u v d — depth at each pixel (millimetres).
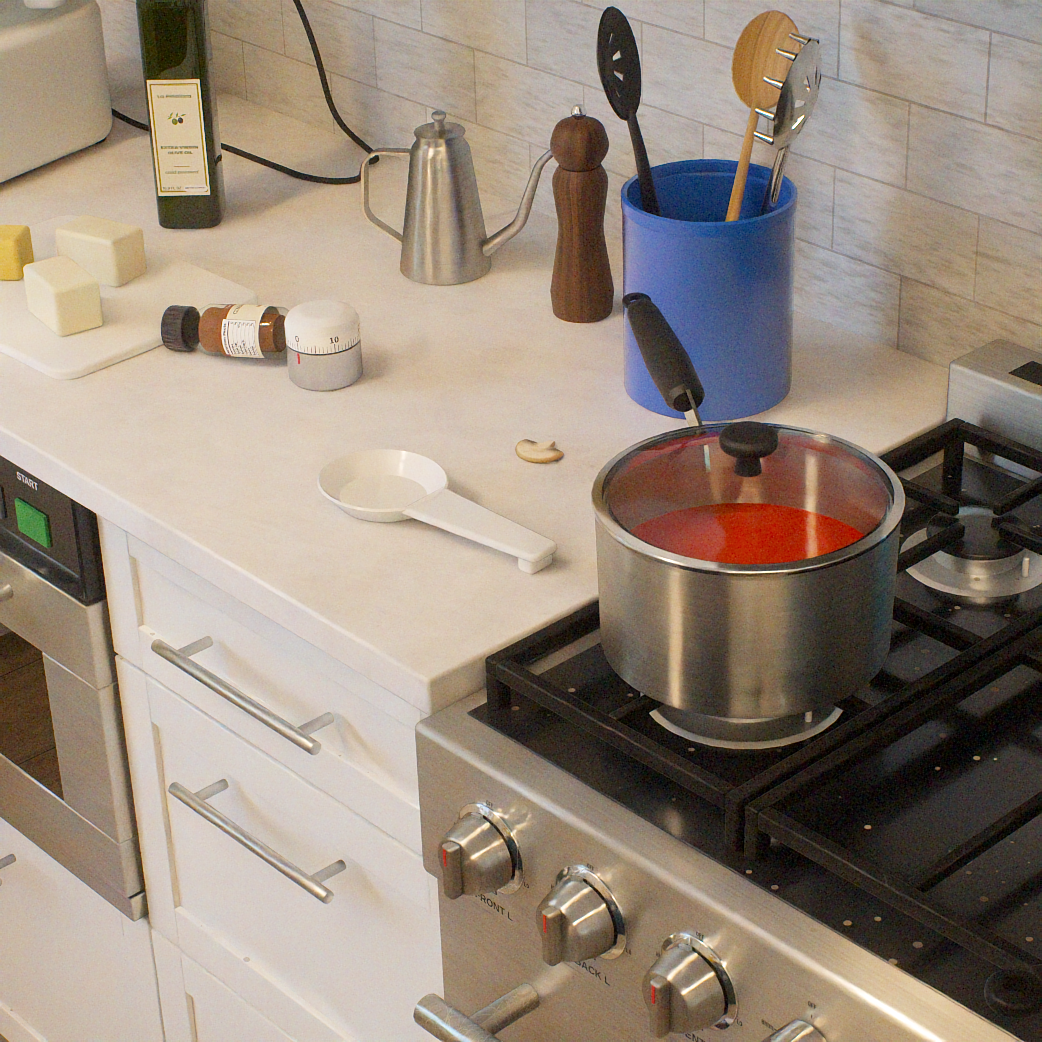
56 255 2279
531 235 2312
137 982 2248
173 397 2033
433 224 2194
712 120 2140
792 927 1438
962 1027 1357
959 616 1731
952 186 1962
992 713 1623
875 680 1662
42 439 1973
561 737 1614
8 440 1991
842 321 2109
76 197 2433
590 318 2133
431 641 1689
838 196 2060
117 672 2050
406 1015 1899
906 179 1996
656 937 1514
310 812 1885
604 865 1528
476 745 1612
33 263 2146
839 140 2036
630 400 2003
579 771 1580
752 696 1544
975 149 1931
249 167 2490
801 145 2071
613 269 2237
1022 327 1960
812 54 1826
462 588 1749
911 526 1845
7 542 2080
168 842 2099
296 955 2002
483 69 2348
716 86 2122
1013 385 1885
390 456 1896
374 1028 1946
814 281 2117
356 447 1944
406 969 1873
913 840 1505
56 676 2102
